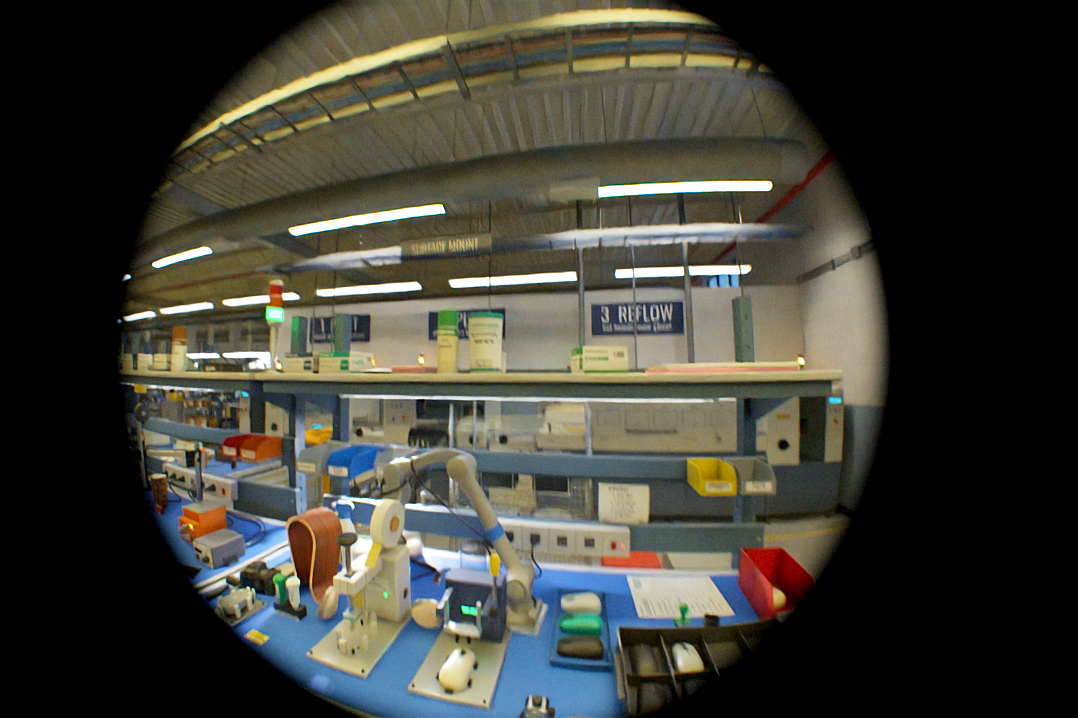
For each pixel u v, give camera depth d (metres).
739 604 0.849
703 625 0.763
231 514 1.412
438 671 0.667
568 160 2.853
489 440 4.019
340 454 1.207
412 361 5.085
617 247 7.961
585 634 0.795
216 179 4.591
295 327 1.484
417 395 1.011
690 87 3.176
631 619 0.852
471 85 1.779
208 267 8.695
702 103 3.377
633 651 0.688
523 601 0.834
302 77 2.977
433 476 3.882
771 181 2.673
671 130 3.920
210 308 11.526
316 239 7.099
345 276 7.296
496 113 3.712
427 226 6.846
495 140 4.254
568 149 2.870
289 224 3.629
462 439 3.855
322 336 5.449
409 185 3.175
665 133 3.986
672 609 0.875
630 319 4.450
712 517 3.440
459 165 3.073
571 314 4.631
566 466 1.150
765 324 4.088
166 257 4.231
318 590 0.916
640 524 1.107
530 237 4.049
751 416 1.062
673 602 0.906
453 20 2.553
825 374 0.761
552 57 2.968
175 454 1.201
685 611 0.798
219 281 9.841
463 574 0.827
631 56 1.597
